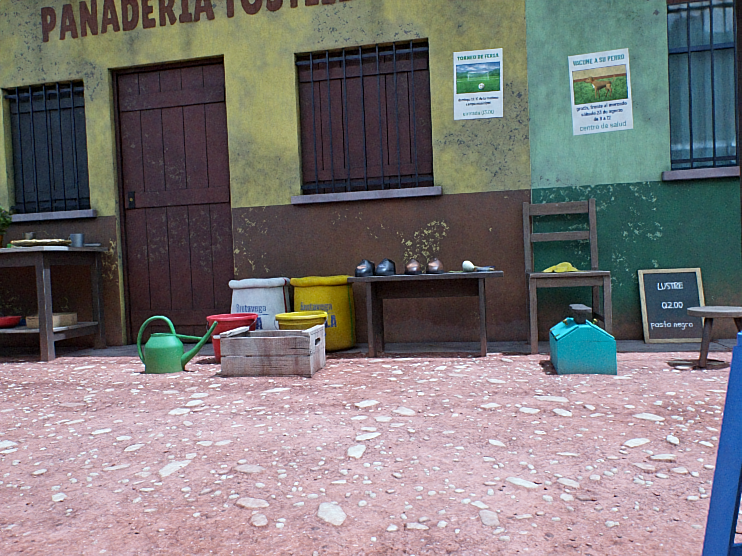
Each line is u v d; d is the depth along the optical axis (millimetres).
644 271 3511
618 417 1936
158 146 4228
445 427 1906
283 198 3977
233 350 2897
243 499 1377
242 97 4007
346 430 1923
